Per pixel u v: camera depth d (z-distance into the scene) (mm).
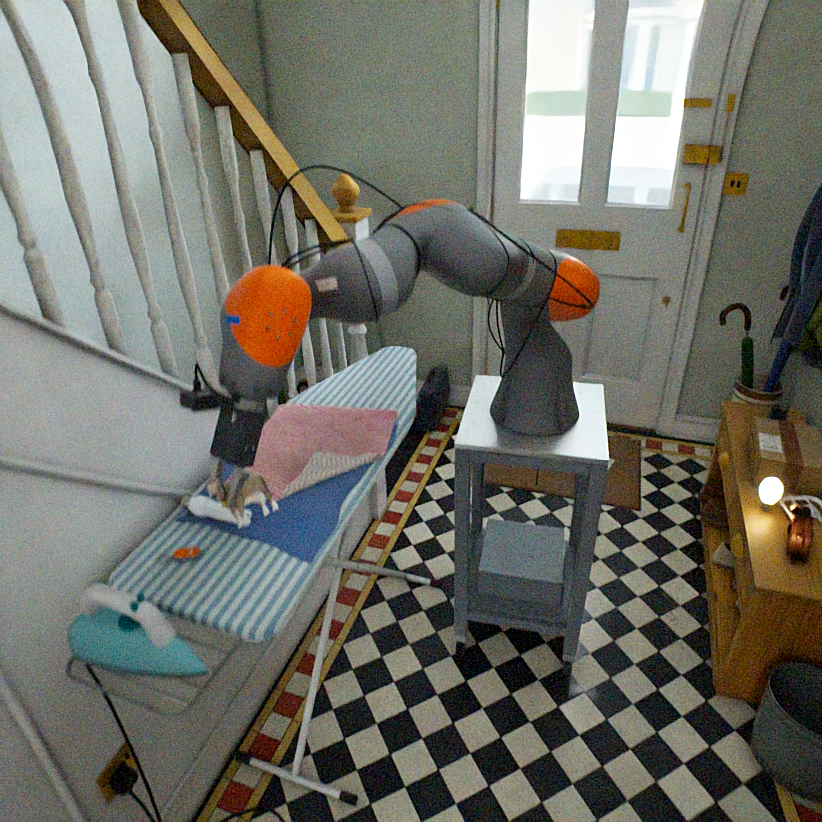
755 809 1509
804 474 1788
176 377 1251
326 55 2657
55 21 1780
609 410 3047
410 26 2483
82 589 1076
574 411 1565
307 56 2686
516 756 1642
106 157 2012
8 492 906
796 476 1800
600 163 2503
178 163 2351
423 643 1981
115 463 1116
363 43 2579
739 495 1841
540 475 2731
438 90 2575
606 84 2349
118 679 1194
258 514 1230
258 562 1113
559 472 2746
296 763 1595
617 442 2940
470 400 1706
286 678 1884
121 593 904
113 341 1084
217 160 2573
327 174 2938
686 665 1865
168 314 2429
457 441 1525
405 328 3215
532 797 1543
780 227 2383
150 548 1156
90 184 1968
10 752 982
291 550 1136
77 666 1084
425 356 3259
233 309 890
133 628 911
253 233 2906
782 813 1508
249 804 1549
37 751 1020
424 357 3264
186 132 1196
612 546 2338
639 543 2346
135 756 1163
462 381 3257
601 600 2110
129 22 1006
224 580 1078
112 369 1077
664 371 2850
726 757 1610
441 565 2281
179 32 1106
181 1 2220
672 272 2619
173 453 1269
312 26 2612
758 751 1582
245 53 2629
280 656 1886
